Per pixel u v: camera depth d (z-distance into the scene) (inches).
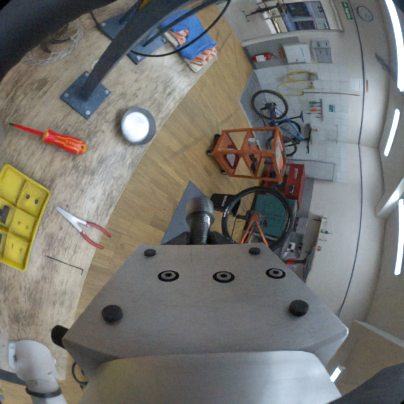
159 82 17.40
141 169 55.95
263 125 132.34
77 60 9.30
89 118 12.63
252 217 59.43
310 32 53.55
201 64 19.32
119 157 16.16
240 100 97.72
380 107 65.75
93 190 14.63
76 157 12.64
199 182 80.56
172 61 17.76
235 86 90.93
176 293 1.97
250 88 106.57
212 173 87.16
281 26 153.99
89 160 13.73
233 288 2.06
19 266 8.48
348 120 100.48
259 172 137.03
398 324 24.13
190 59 18.43
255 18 102.99
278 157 66.56
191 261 2.90
